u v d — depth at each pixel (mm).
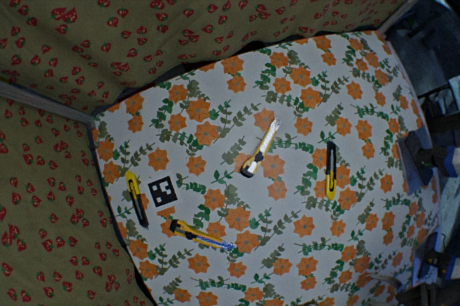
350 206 410
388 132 421
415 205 409
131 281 373
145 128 420
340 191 412
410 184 401
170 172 414
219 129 420
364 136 420
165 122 421
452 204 1287
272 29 379
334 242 404
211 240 394
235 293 396
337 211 409
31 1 68
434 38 1185
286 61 431
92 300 217
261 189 412
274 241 405
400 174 414
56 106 281
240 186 412
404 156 405
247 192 412
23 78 172
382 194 411
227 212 409
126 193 410
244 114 422
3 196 124
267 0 287
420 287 169
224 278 399
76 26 170
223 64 430
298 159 416
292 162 416
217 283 398
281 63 430
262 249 404
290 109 423
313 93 426
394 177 414
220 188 412
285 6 304
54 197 248
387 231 405
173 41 331
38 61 173
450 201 1290
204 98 424
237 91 425
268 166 415
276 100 424
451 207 1285
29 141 214
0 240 92
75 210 298
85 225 311
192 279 398
